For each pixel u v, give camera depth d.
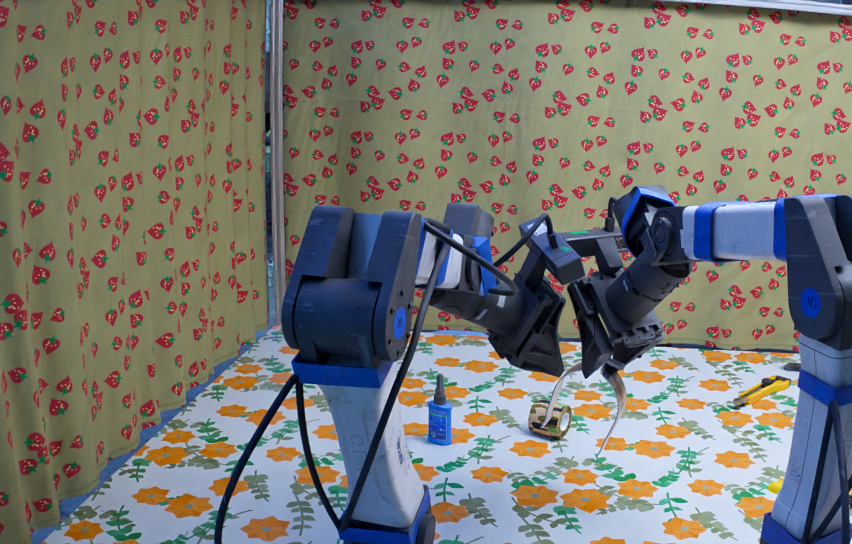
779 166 1.718
